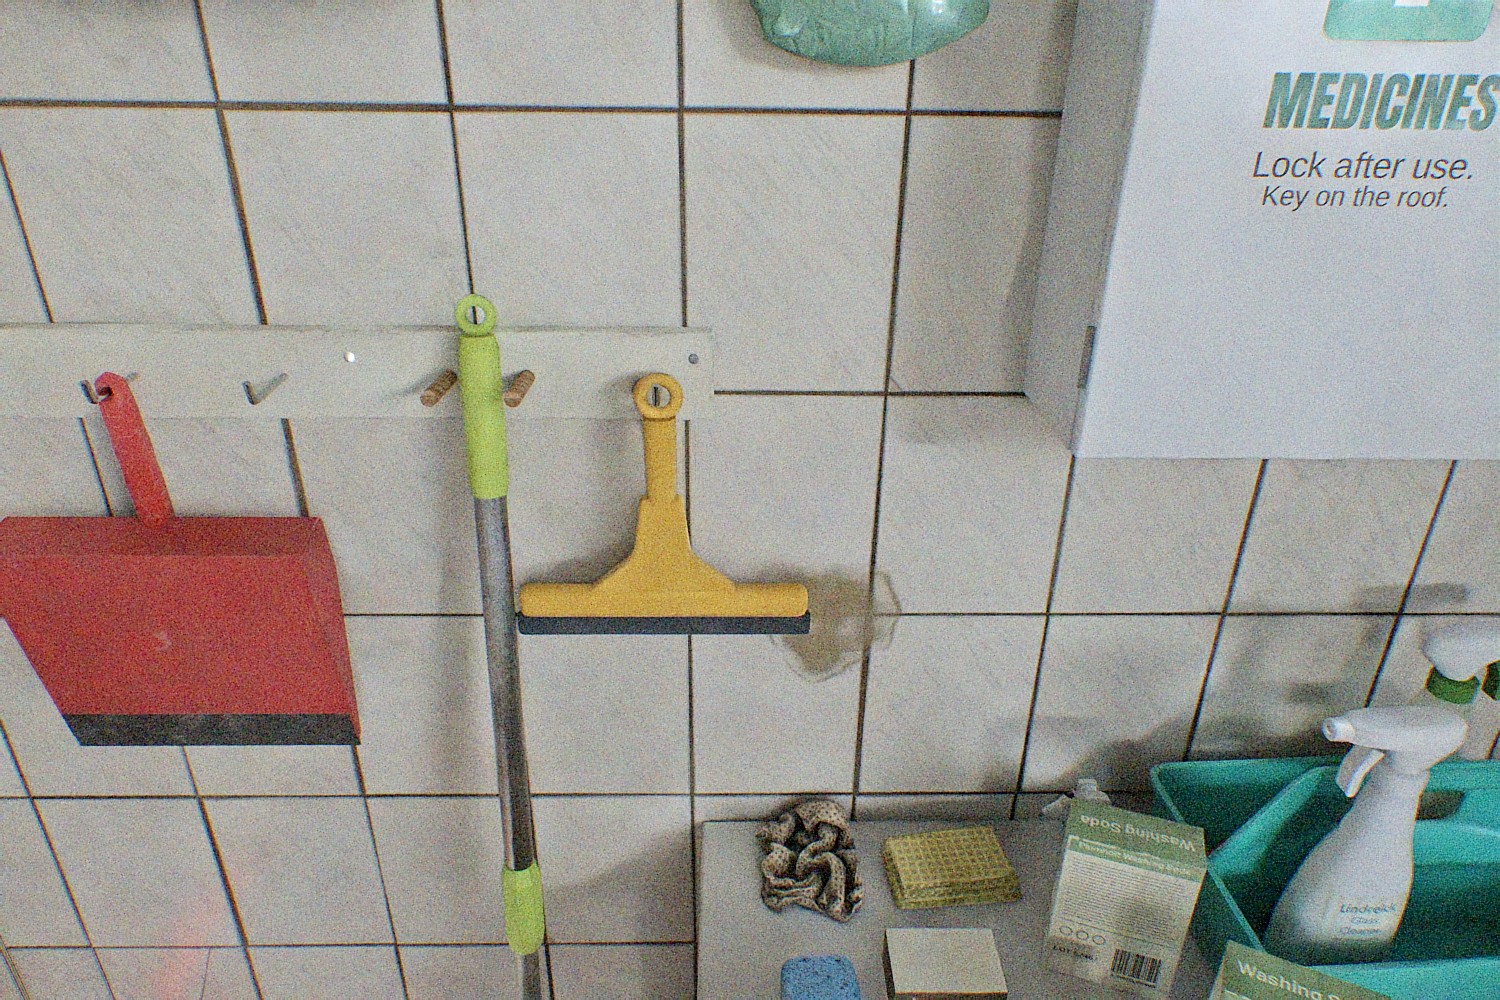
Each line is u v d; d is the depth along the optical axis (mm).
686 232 725
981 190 715
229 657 810
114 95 676
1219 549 854
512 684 806
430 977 1075
